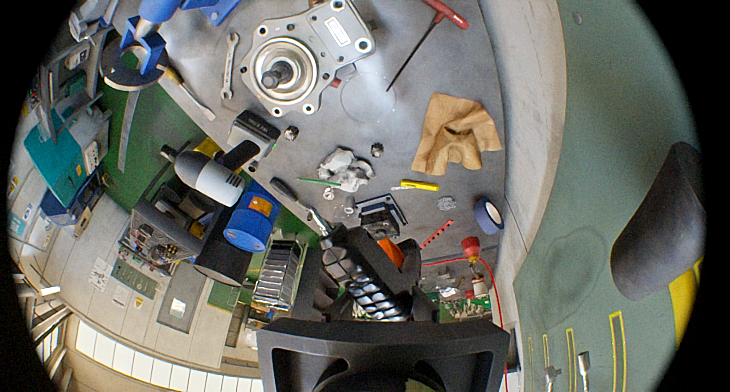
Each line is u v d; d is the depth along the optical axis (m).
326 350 0.062
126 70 0.142
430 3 0.205
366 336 0.066
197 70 0.314
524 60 0.198
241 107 0.405
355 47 0.199
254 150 0.408
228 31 0.256
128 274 2.650
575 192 0.174
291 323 0.076
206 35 0.251
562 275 0.232
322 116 0.424
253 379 8.403
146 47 0.137
